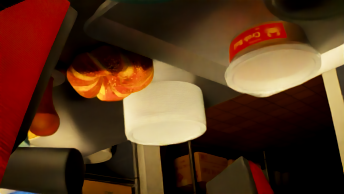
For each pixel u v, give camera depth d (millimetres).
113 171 2759
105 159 2623
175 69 602
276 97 3153
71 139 829
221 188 73
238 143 4128
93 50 520
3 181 270
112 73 528
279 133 3979
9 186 271
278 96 3139
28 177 263
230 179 73
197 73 561
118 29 477
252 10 478
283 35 484
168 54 527
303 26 517
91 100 670
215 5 464
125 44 484
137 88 562
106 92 570
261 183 69
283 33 485
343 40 557
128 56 517
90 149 897
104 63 515
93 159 2607
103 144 873
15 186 269
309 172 4886
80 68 521
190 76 626
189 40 527
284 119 3628
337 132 1812
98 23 459
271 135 4008
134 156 2575
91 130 793
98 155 2539
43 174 259
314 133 4119
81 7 450
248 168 73
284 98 3187
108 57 512
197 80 641
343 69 1870
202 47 545
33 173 261
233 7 470
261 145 4282
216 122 3517
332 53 578
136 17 472
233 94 701
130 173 2650
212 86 665
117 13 461
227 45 546
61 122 744
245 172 71
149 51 507
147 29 496
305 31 529
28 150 272
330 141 4477
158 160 2672
